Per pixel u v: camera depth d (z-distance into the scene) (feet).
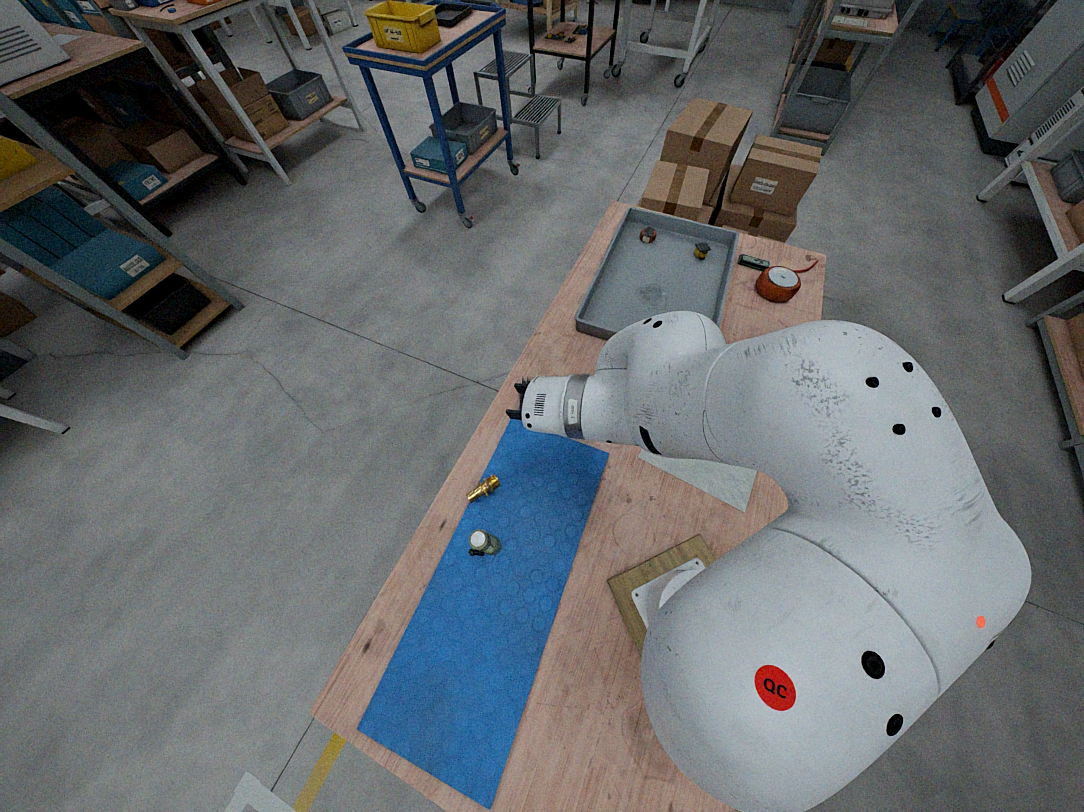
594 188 8.232
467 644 1.667
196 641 3.977
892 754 3.460
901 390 0.431
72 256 5.057
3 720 3.635
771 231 5.473
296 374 5.755
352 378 5.706
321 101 8.809
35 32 5.402
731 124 5.072
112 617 4.095
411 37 5.126
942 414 0.437
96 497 4.792
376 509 4.686
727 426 0.576
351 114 10.187
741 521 1.942
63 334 6.229
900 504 0.430
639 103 10.336
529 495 2.009
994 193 7.679
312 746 3.536
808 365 0.465
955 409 5.328
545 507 1.975
